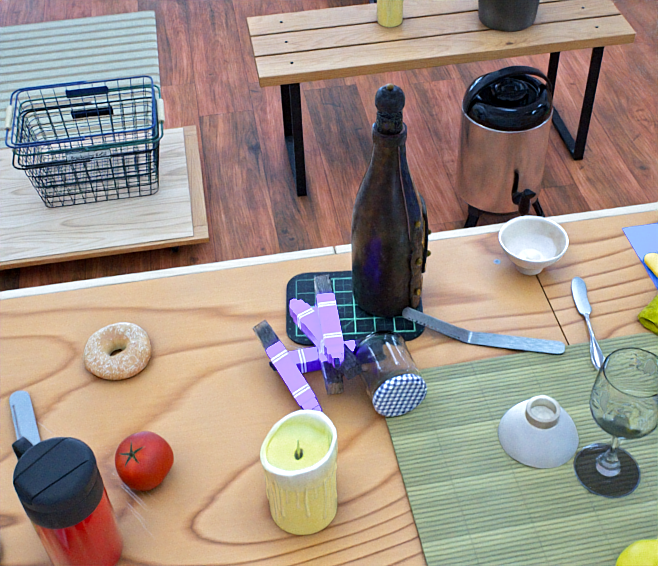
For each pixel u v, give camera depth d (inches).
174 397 45.98
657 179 117.92
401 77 135.90
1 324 49.79
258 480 42.48
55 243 106.61
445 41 108.68
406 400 43.76
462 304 49.75
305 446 39.00
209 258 110.36
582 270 51.26
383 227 44.64
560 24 110.52
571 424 42.73
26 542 40.64
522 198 104.17
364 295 48.12
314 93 133.73
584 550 39.36
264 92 134.30
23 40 145.91
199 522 41.06
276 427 39.25
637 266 51.34
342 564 39.45
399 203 44.09
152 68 139.10
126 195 112.22
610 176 118.63
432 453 43.00
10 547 40.50
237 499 41.82
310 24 112.33
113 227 108.23
